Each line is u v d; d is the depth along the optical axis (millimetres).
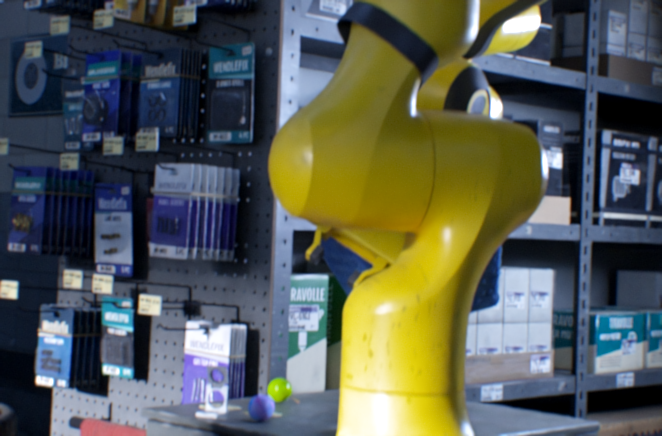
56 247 2298
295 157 1050
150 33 2274
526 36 1748
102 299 2275
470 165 1079
